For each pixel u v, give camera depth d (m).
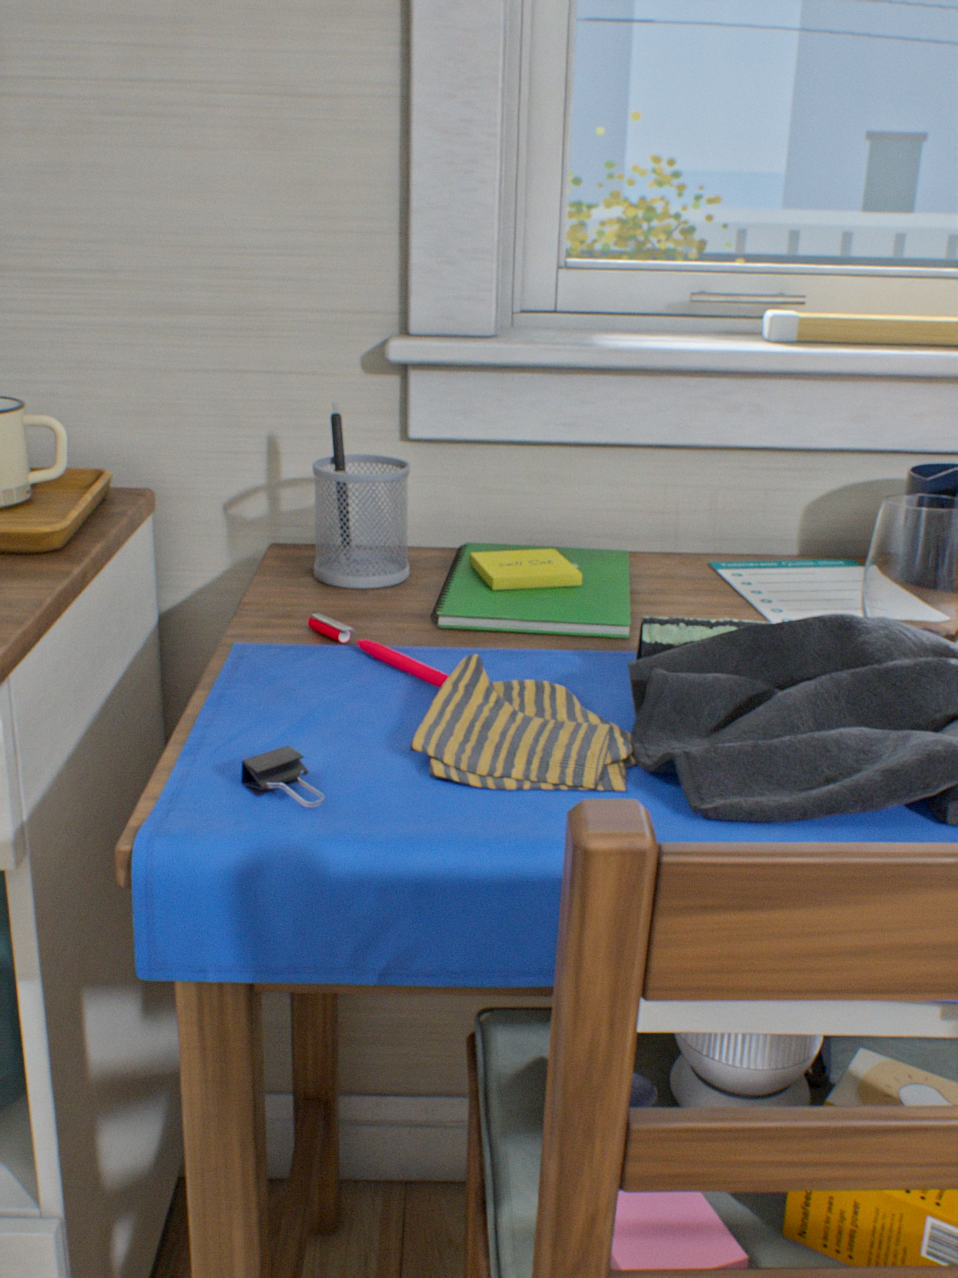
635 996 0.533
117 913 1.161
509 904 0.715
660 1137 0.580
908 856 0.518
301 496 1.276
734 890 0.519
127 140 1.168
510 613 1.052
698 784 0.759
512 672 0.962
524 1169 0.887
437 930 0.719
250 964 0.725
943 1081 0.882
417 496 1.277
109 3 1.131
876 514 1.286
